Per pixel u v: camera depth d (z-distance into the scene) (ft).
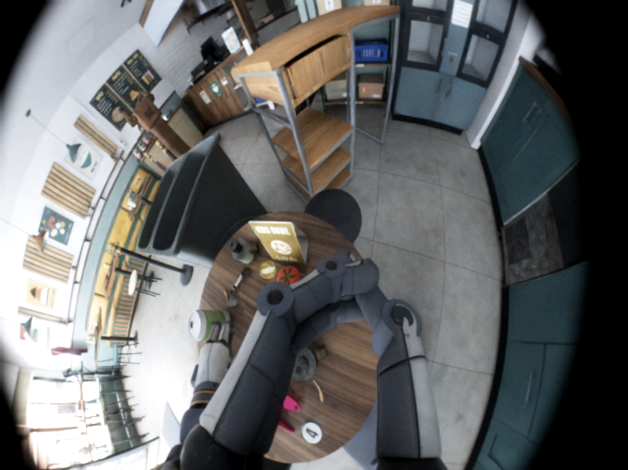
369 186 3.655
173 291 5.373
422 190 3.021
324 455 0.621
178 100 7.637
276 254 1.175
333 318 0.254
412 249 2.760
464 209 2.380
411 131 3.646
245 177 5.783
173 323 4.787
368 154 3.987
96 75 2.594
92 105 3.029
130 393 4.663
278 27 5.402
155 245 1.548
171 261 6.141
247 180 5.659
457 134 2.902
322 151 2.635
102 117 3.780
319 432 0.697
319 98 5.764
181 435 0.287
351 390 0.742
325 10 2.430
